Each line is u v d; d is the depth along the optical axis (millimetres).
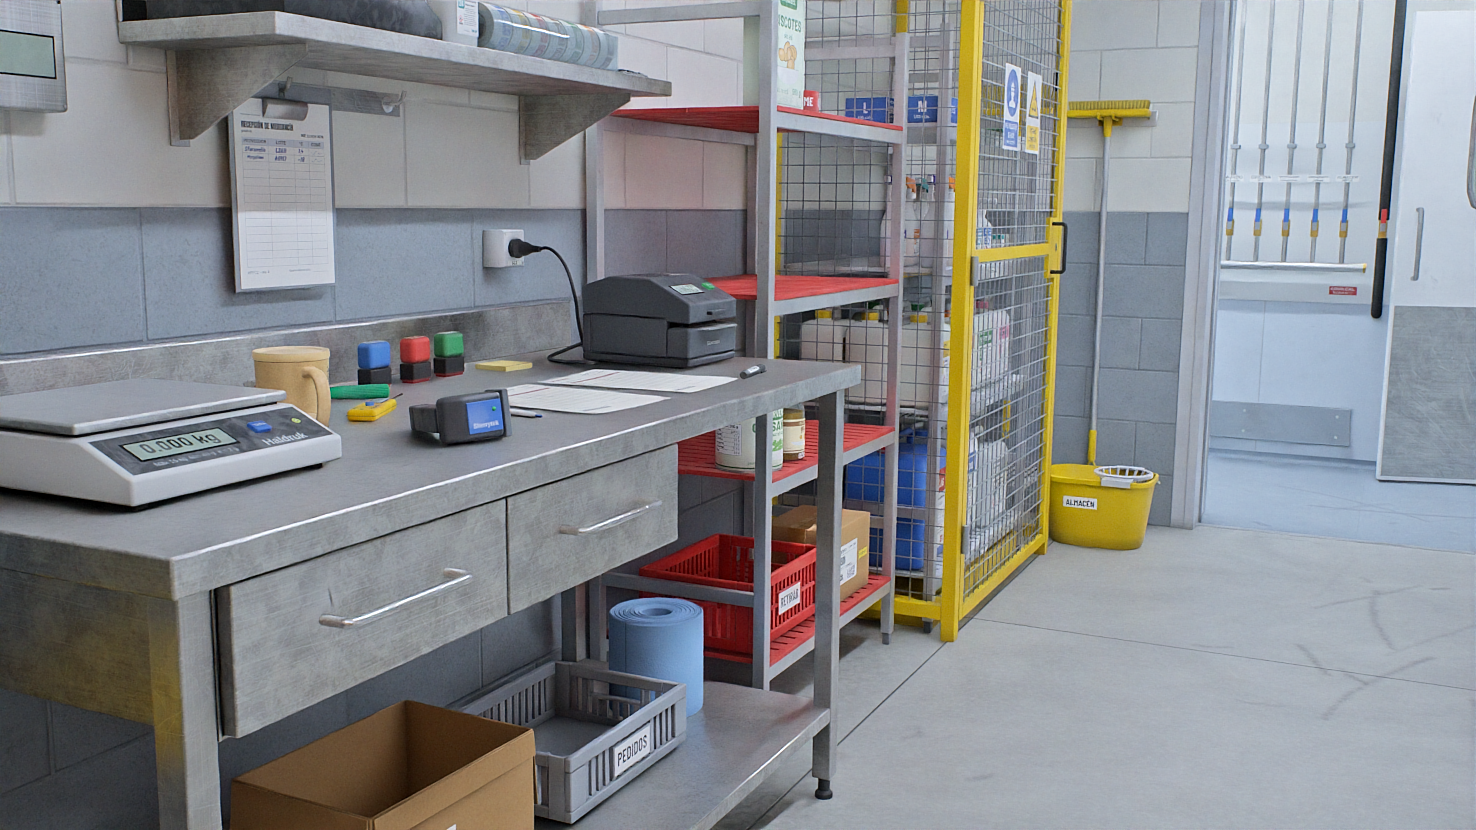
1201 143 4983
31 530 1280
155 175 2007
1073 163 5201
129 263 1977
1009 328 4152
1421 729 3202
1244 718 3262
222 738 1293
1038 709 3308
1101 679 3523
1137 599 4249
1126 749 3068
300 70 2253
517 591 1682
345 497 1436
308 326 2313
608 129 3063
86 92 1892
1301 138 6377
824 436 2681
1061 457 5372
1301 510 5533
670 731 2517
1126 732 3168
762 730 2637
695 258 3568
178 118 2030
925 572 3867
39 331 1854
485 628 2842
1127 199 5131
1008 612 4100
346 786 2121
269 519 1333
